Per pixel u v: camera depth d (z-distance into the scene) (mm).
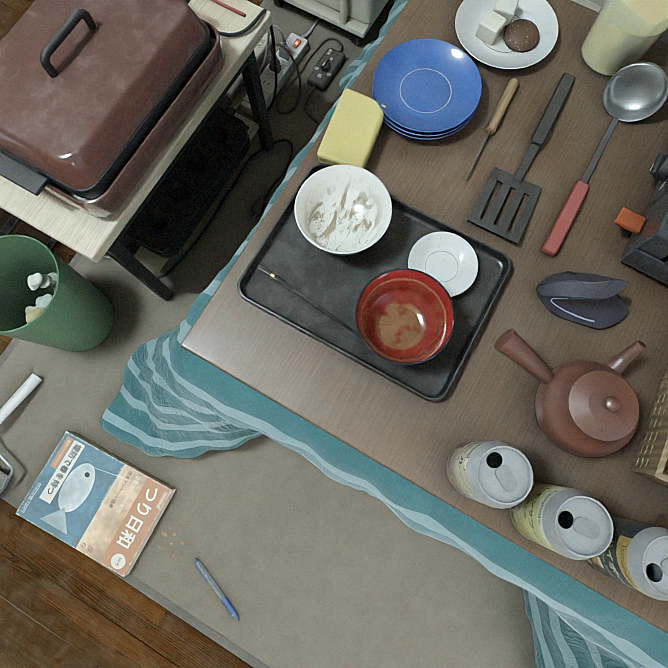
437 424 599
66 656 939
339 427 599
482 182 672
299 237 651
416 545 974
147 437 959
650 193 667
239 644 937
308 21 1257
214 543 977
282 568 966
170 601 954
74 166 649
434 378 608
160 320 1082
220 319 631
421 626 941
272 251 647
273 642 937
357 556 970
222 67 785
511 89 689
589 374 533
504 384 610
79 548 953
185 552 974
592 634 643
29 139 645
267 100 1180
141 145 707
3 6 1282
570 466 587
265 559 970
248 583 960
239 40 816
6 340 1080
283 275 639
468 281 620
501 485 470
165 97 715
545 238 653
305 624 943
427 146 685
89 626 951
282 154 1171
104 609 957
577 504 465
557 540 459
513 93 693
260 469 1009
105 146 668
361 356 615
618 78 672
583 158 679
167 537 981
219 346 623
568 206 650
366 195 633
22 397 1020
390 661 928
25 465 1014
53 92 661
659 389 603
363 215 639
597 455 540
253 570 966
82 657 939
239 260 649
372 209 634
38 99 659
